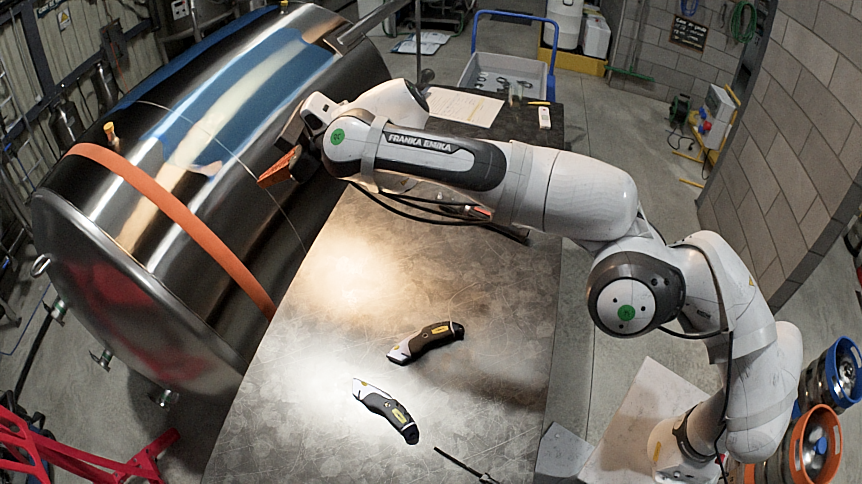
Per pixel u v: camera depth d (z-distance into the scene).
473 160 0.447
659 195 2.431
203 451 1.323
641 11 2.809
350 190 1.076
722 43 2.677
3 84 1.442
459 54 3.900
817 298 1.780
